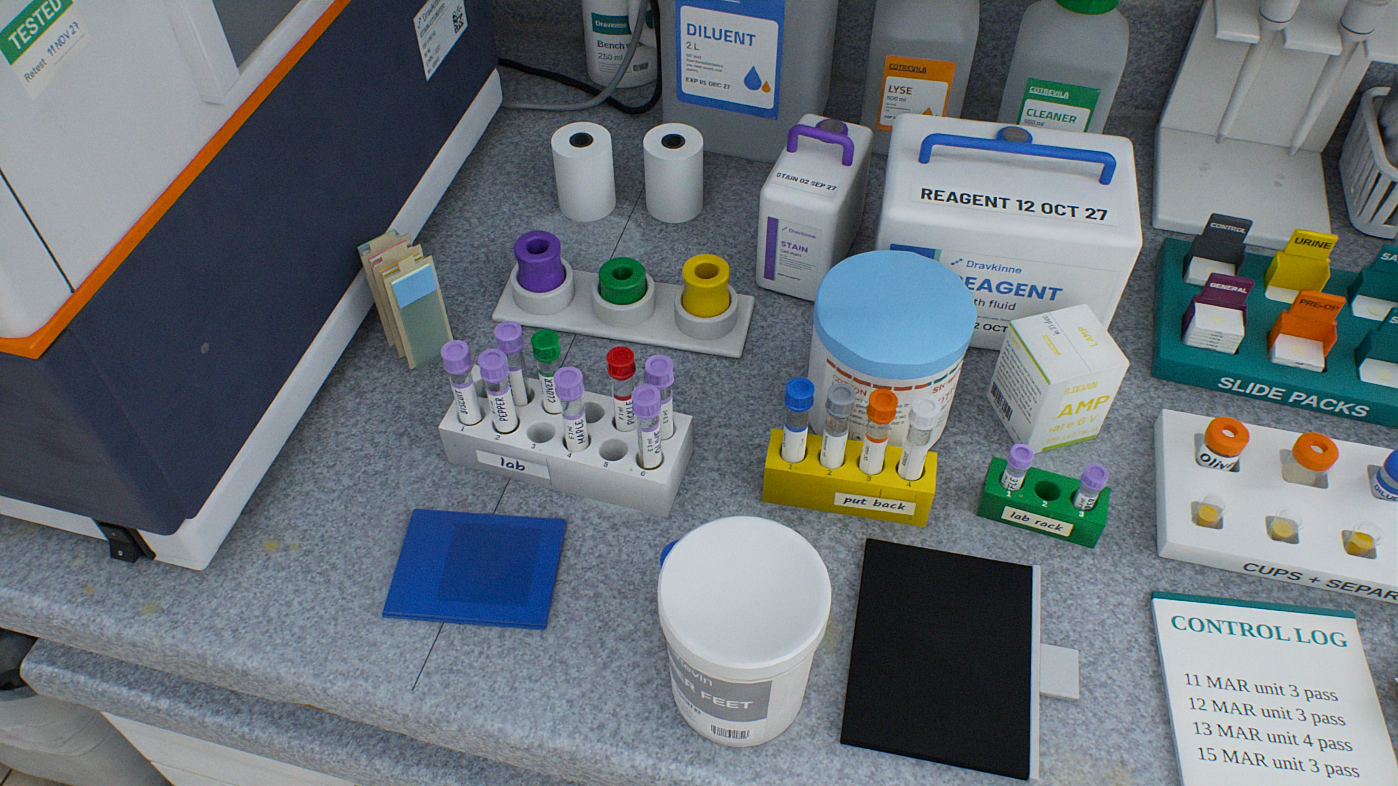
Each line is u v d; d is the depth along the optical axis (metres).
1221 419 0.630
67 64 0.430
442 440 0.643
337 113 0.630
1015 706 0.552
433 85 0.741
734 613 0.484
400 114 0.704
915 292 0.617
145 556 0.597
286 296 0.616
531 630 0.587
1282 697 0.557
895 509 0.620
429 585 0.598
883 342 0.593
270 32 0.541
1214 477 0.630
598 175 0.772
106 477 0.518
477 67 0.804
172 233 0.511
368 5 0.640
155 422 0.526
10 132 0.411
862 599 0.592
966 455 0.662
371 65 0.657
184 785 0.906
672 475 0.620
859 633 0.579
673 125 0.780
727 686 0.487
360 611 0.595
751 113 0.806
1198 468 0.634
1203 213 0.785
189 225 0.522
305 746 0.703
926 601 0.591
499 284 0.758
